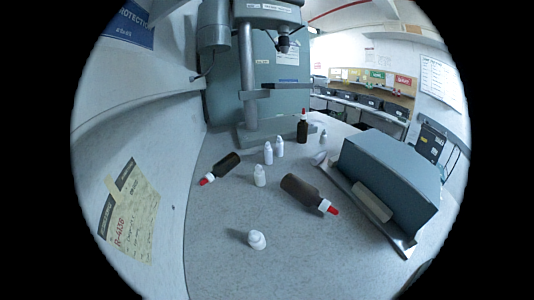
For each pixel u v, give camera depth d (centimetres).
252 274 9.1
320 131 46.2
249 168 28.8
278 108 68.8
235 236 14.3
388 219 10.3
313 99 326.1
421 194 6.1
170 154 17.8
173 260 7.0
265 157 28.7
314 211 17.6
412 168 10.5
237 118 62.9
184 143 25.6
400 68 85.1
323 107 295.5
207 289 5.8
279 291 6.8
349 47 160.1
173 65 13.9
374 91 145.7
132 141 8.0
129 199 5.4
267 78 58.6
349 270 7.3
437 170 6.7
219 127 56.3
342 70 196.3
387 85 117.5
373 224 12.3
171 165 17.3
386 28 60.3
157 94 10.1
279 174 26.5
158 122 14.8
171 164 17.4
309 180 24.2
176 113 22.6
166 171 15.1
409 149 15.1
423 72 46.8
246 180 25.2
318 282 7.2
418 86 65.7
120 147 5.8
